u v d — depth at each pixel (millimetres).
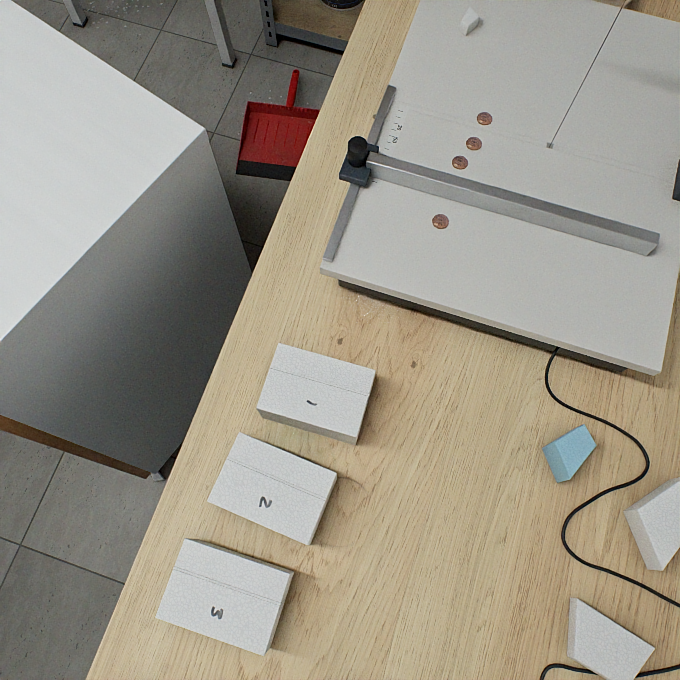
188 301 1046
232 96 1876
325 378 732
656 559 692
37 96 801
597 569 719
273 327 816
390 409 781
